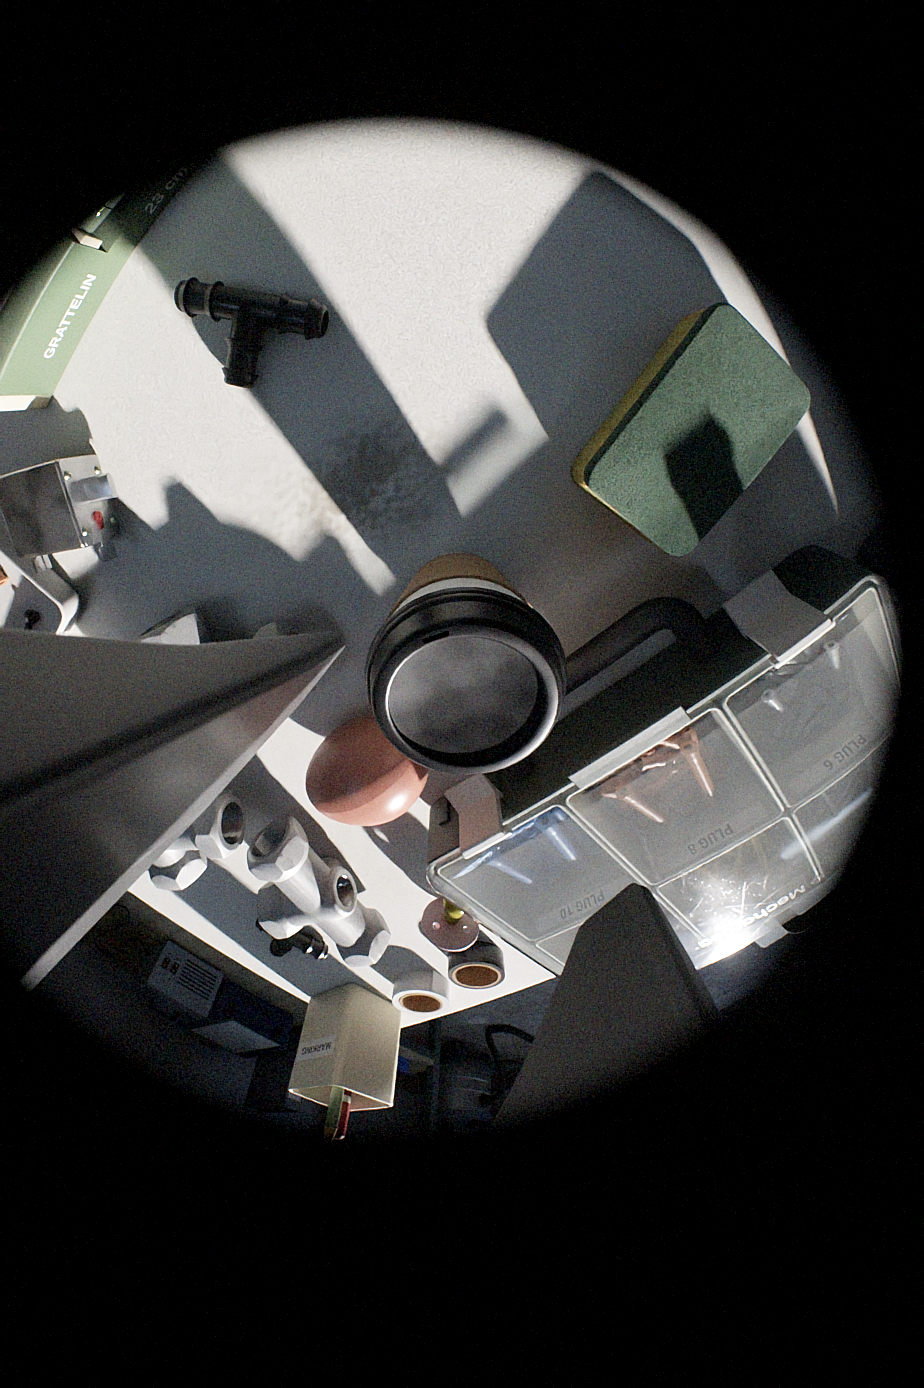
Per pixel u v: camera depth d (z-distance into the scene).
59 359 0.195
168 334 0.194
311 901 0.286
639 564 0.216
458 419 0.198
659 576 0.217
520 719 0.137
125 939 1.442
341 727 0.243
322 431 0.207
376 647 0.140
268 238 0.174
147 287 0.186
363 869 0.330
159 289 0.186
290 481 0.218
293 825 0.288
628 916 0.056
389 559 0.229
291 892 0.282
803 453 0.183
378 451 0.208
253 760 0.296
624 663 0.238
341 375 0.196
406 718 0.141
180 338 0.195
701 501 0.173
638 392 0.169
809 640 0.158
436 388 0.194
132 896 1.303
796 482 0.189
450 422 0.199
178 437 0.214
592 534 0.212
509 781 0.247
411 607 0.135
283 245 0.175
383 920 0.330
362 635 0.249
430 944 0.364
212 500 0.226
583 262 0.166
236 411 0.207
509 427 0.197
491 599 0.130
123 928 1.407
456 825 0.253
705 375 0.153
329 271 0.178
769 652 0.167
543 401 0.191
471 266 0.172
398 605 0.160
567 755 0.228
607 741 0.213
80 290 0.171
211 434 0.212
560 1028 0.050
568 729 0.241
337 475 0.214
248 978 1.434
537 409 0.193
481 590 0.132
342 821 0.236
